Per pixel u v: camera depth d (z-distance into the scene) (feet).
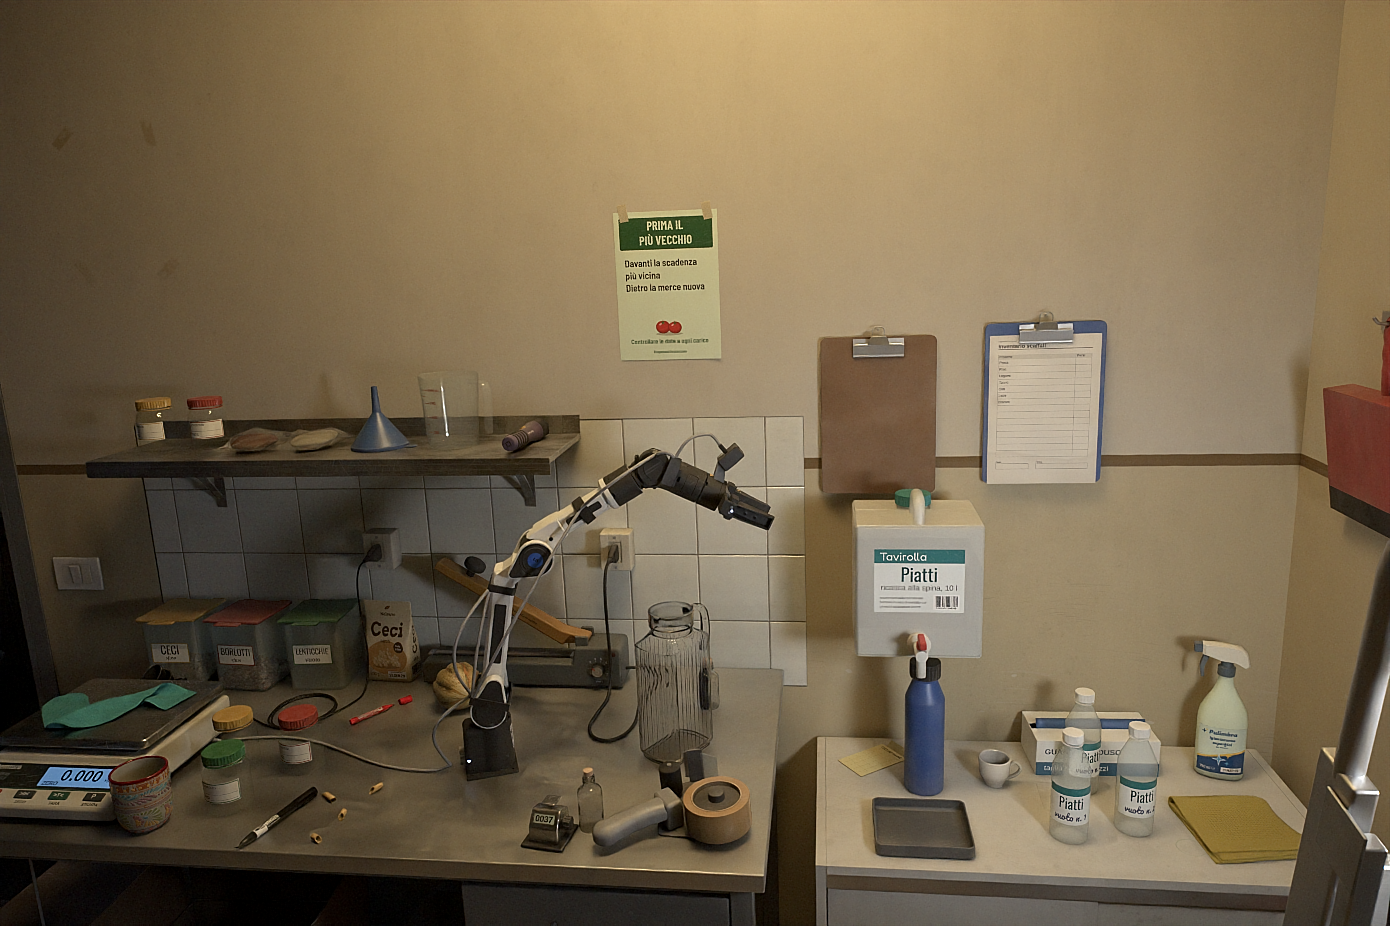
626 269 6.405
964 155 5.997
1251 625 6.400
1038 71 5.844
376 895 7.728
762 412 6.501
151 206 6.724
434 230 6.513
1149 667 6.547
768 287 6.319
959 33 5.853
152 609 7.418
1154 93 5.791
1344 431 5.283
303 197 6.576
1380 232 5.231
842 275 6.244
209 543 7.235
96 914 6.938
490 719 5.461
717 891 4.763
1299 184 5.799
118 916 6.171
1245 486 6.214
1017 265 6.097
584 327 6.528
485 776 5.523
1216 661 6.481
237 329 6.841
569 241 6.416
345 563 7.130
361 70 6.345
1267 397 6.081
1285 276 5.918
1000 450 6.307
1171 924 5.419
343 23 6.294
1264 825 5.620
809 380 6.416
